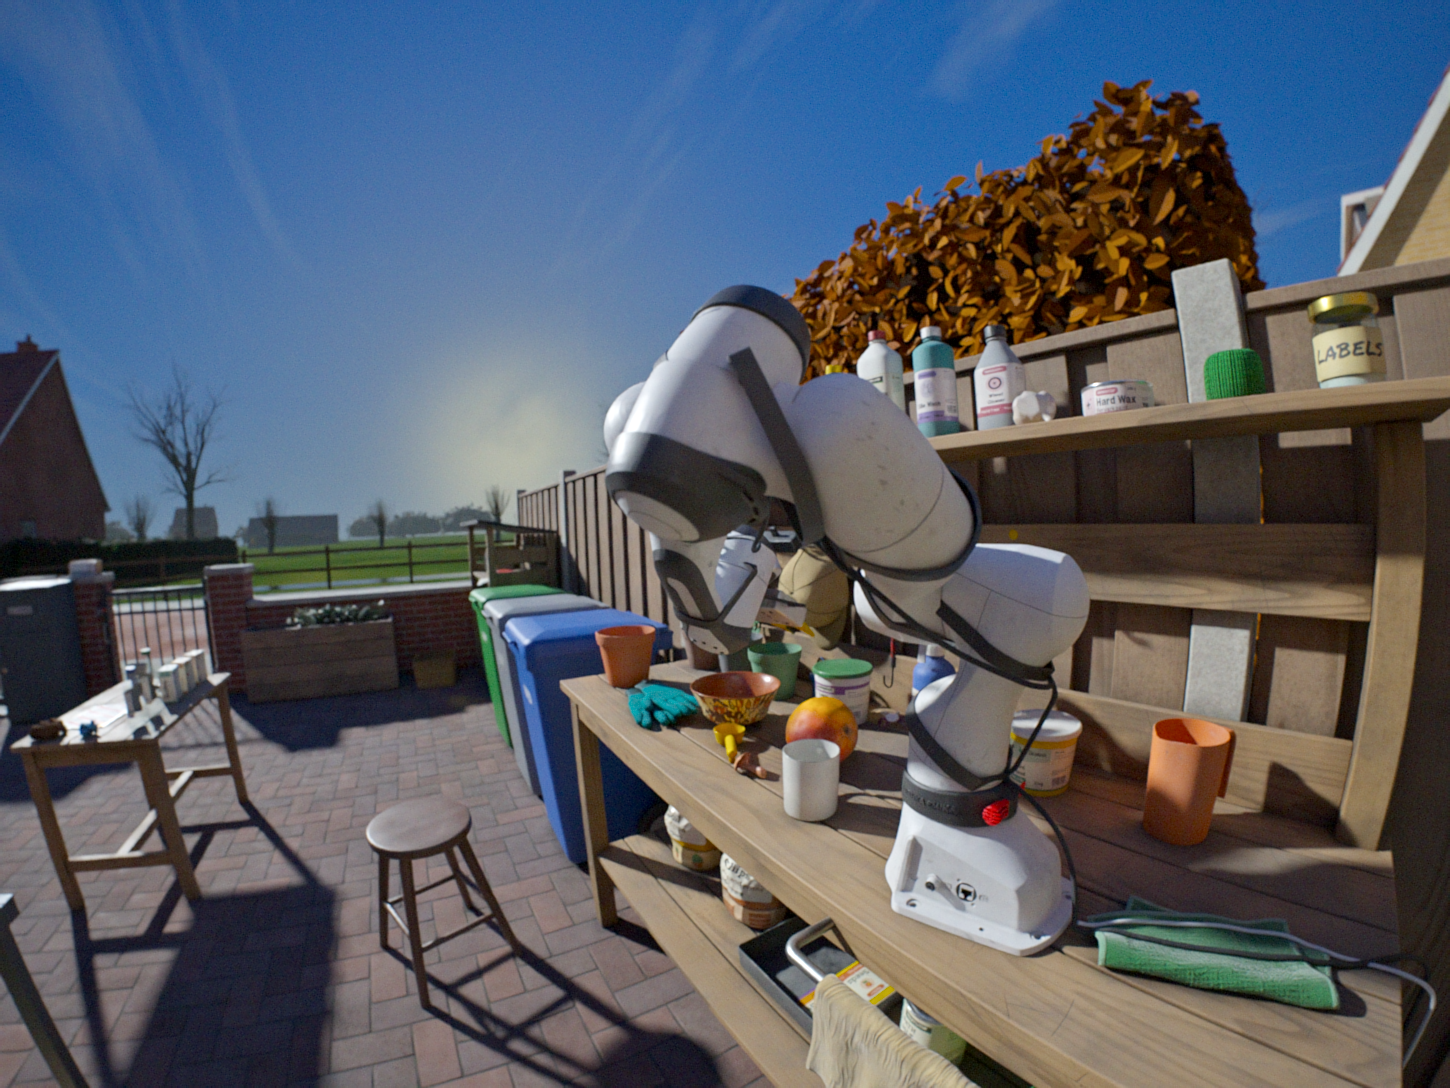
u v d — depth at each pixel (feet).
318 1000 3.214
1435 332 1.095
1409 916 1.095
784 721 3.594
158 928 3.424
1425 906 1.050
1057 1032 0.995
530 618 6.384
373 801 6.877
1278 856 1.364
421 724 10.221
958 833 1.571
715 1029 3.422
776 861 1.999
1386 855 1.119
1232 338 1.798
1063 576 1.389
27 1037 1.765
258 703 10.676
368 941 4.071
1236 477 1.860
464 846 4.079
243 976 3.227
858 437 1.099
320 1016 3.055
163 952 3.160
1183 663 2.147
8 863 3.385
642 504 1.185
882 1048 1.243
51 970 2.416
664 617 7.267
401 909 4.634
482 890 4.107
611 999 3.734
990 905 1.446
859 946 1.694
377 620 13.293
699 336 1.248
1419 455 1.103
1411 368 1.199
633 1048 3.227
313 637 11.413
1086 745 2.457
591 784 4.621
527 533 13.634
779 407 1.140
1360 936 0.879
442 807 4.377
